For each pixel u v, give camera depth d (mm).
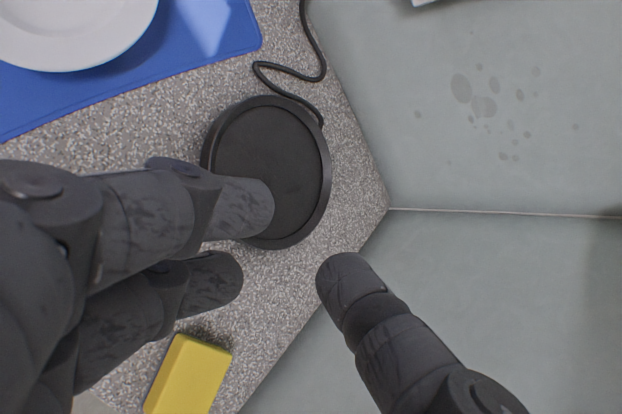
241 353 390
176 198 56
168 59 310
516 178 437
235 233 78
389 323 72
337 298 87
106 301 55
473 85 390
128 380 295
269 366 422
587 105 320
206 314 357
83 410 619
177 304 73
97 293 55
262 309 411
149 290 65
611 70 281
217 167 344
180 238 58
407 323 71
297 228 427
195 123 339
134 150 296
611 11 248
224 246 371
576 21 274
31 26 204
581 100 321
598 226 381
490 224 482
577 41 286
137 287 62
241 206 75
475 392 52
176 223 56
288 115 407
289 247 409
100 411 596
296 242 416
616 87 288
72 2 231
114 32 239
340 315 85
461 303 401
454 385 54
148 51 294
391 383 62
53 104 240
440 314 403
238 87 372
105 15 239
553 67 318
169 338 326
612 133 319
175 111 322
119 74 278
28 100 226
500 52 344
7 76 212
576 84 314
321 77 456
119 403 287
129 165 294
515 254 418
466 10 335
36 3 211
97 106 269
